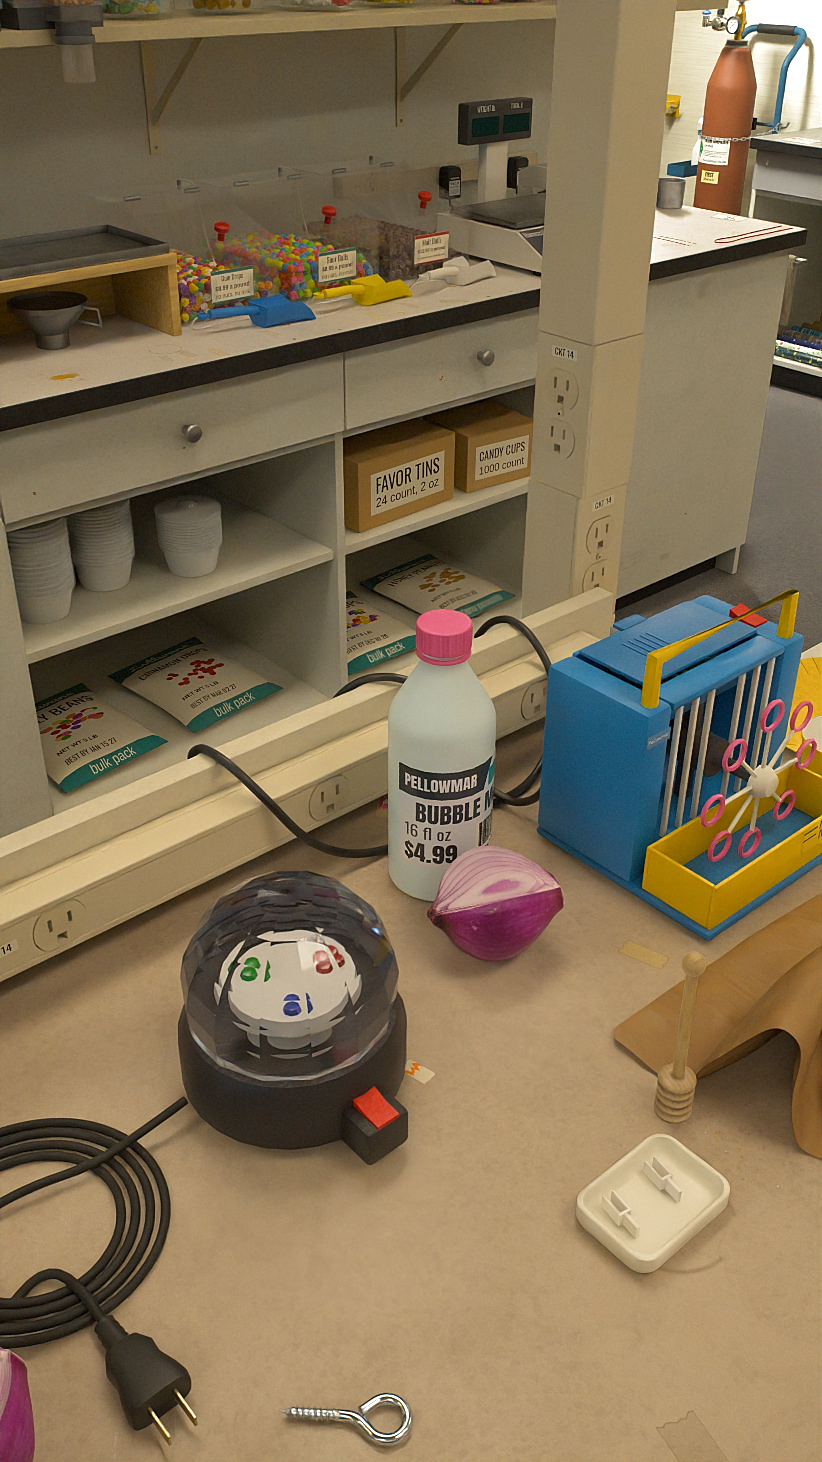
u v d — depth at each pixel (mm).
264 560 2389
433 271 2360
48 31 1935
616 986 790
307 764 876
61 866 780
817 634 3101
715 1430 559
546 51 2963
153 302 2138
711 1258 631
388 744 821
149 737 2428
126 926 833
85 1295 600
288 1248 633
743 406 3070
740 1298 613
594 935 829
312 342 2127
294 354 2113
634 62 876
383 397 2316
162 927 832
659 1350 590
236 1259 628
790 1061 740
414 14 2342
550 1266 626
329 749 892
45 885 765
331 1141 675
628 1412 566
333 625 2518
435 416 2716
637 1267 618
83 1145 679
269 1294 612
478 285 2437
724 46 4978
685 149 5261
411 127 2802
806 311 4972
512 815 939
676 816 870
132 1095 714
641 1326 600
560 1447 552
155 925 834
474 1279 620
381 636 2761
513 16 2489
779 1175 673
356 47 2634
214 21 2100
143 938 823
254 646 2781
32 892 759
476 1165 676
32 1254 629
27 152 2284
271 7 2413
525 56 2929
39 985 786
